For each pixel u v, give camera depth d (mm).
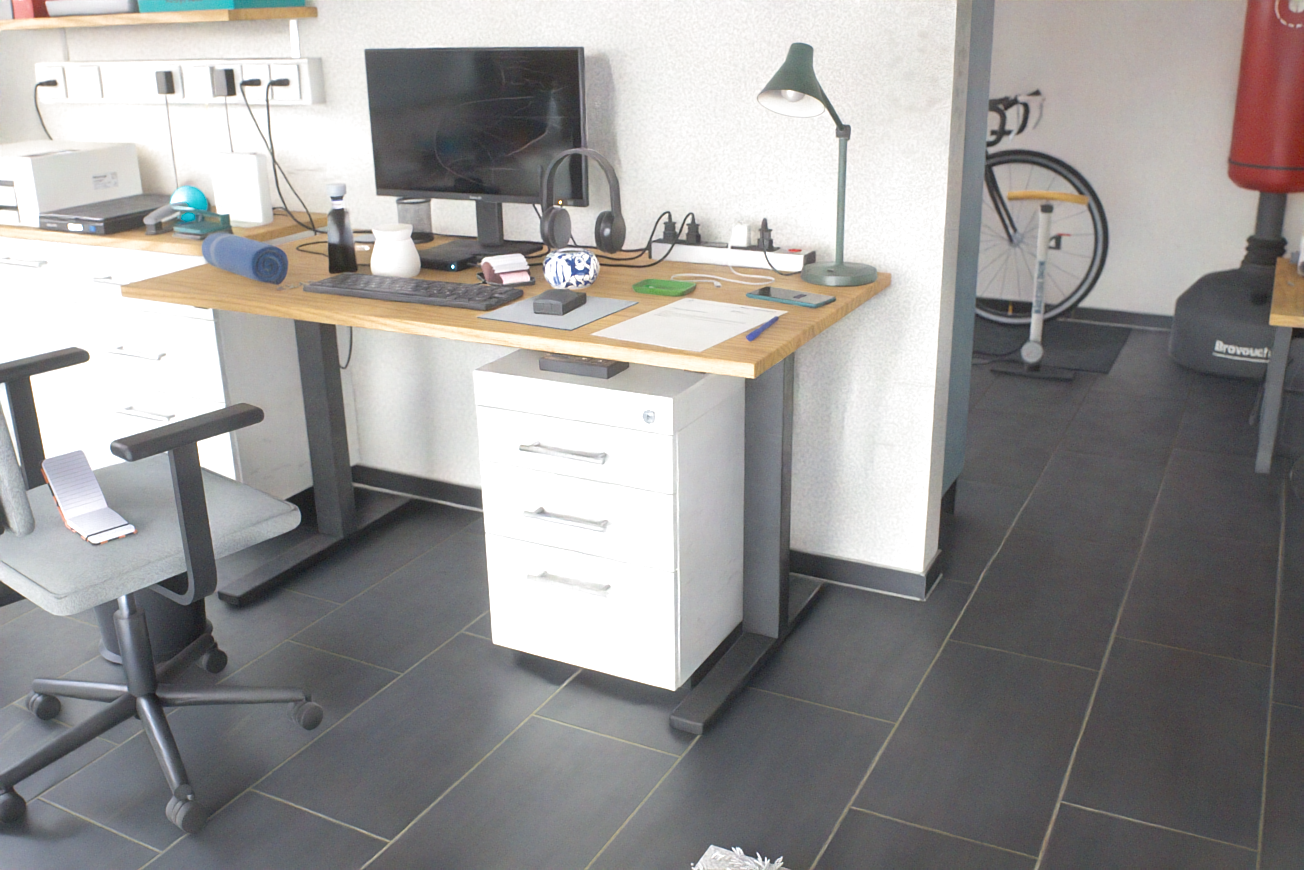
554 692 2317
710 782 2039
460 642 2505
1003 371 4192
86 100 3316
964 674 2346
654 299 2232
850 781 2032
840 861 1842
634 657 2274
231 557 2909
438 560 2876
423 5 2775
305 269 2556
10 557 1846
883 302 2481
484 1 2697
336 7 2891
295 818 1963
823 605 2627
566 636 2337
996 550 2867
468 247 2681
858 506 2651
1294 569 2732
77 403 3109
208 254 2500
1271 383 3208
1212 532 2933
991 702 2250
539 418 2205
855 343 2538
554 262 2300
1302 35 3765
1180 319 4234
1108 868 1806
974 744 2124
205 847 1894
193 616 2480
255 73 2988
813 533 2725
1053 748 2105
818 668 2380
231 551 1934
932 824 1919
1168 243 4609
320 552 2861
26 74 3482
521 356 2321
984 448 3512
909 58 2305
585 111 2461
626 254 2631
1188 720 2173
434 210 2940
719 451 2275
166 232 2886
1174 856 1826
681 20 2496
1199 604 2588
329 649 2485
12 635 2554
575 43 2625
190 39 3140
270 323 2933
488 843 1899
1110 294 4770
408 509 3145
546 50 2443
